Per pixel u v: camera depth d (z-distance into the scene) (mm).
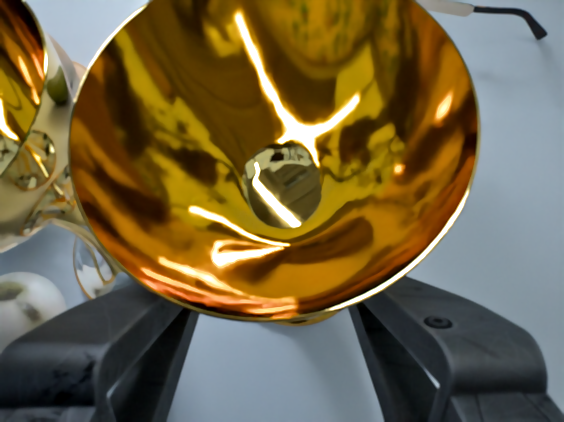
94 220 99
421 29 115
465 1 367
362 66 140
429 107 121
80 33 384
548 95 327
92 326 77
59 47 310
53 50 123
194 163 155
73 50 377
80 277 289
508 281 279
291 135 172
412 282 104
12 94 172
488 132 319
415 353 81
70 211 193
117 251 97
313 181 172
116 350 73
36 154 111
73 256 298
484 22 357
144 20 121
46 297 280
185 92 145
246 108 163
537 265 281
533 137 315
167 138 144
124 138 126
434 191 110
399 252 104
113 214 109
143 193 128
